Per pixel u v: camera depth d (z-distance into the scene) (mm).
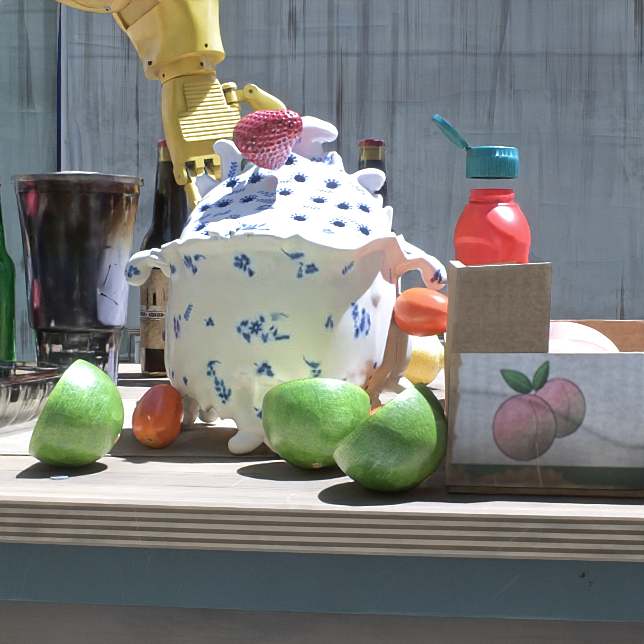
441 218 2835
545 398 582
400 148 2842
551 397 582
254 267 691
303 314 692
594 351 620
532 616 590
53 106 3068
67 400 627
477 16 2806
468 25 2806
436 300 725
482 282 584
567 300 2825
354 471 578
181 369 724
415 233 2842
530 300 581
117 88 2889
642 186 2787
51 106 3068
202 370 709
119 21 1114
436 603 594
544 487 585
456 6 2800
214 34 1083
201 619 622
